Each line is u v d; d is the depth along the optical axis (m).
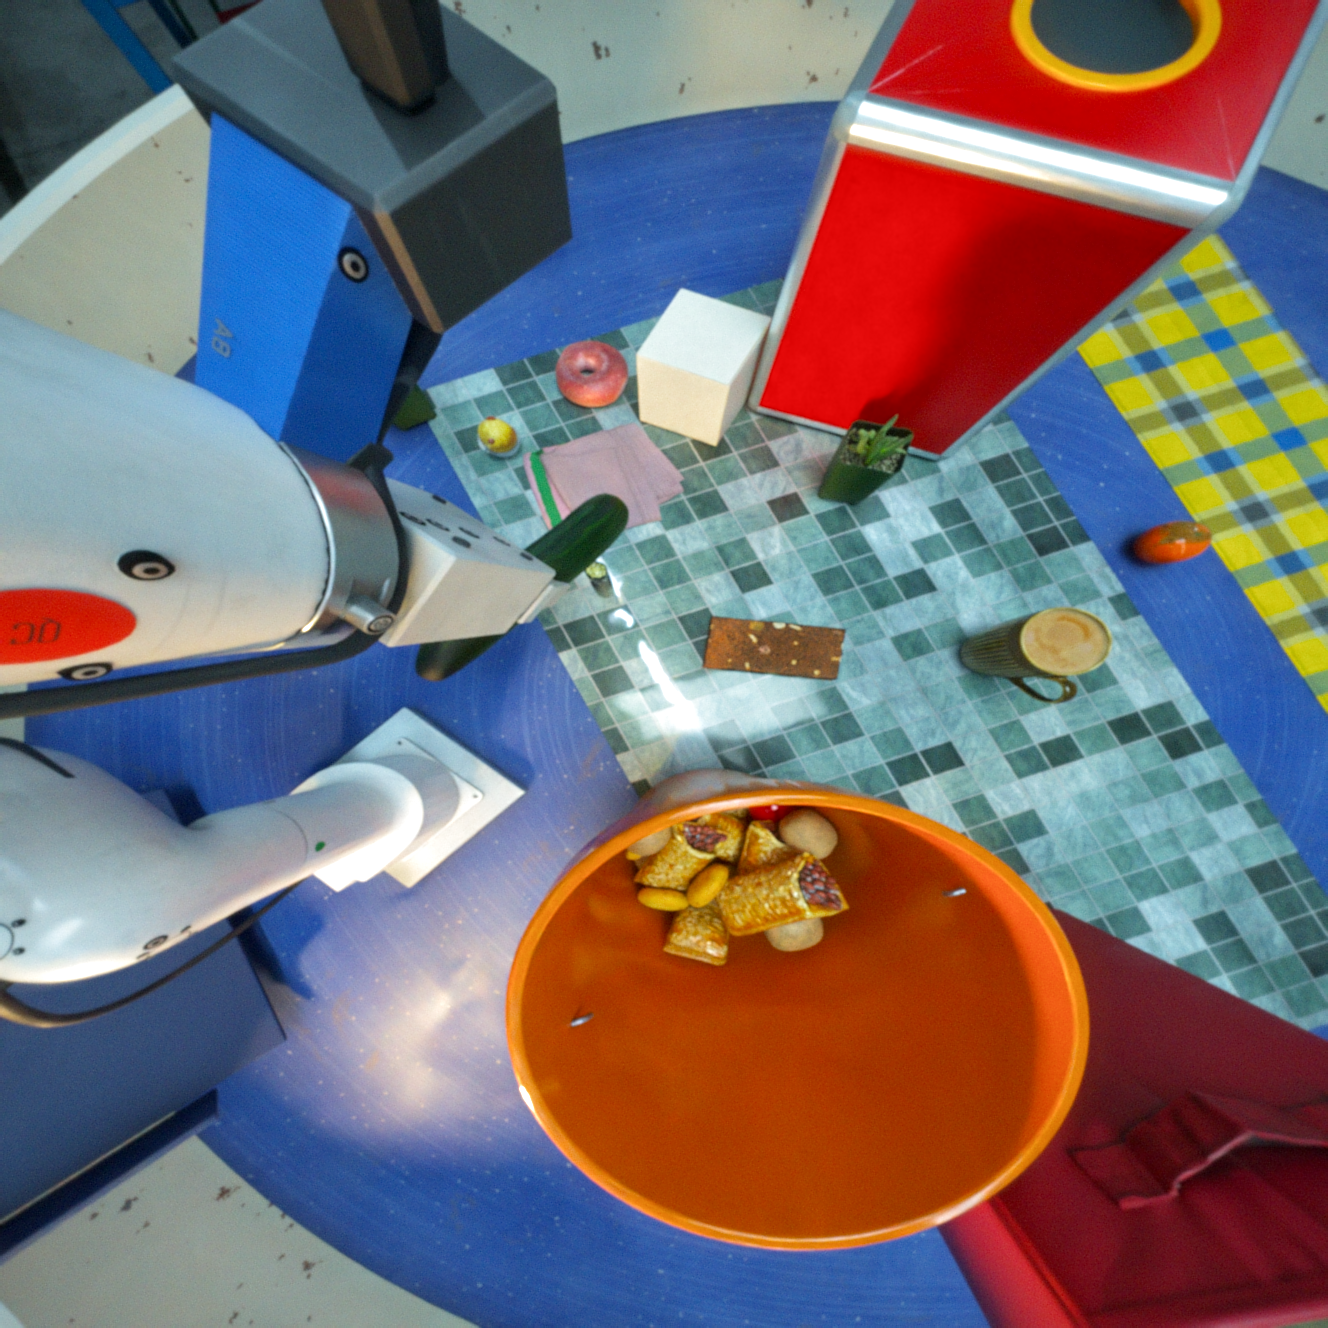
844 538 0.478
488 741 0.468
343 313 0.075
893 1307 0.428
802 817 0.345
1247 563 0.472
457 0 0.409
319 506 0.090
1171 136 0.236
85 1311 0.347
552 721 0.469
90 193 0.395
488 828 0.462
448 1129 0.443
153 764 0.470
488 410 0.491
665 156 0.511
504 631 0.207
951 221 0.274
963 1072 0.212
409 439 0.491
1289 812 0.455
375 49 0.056
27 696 0.074
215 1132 0.445
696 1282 0.431
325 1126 0.444
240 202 0.068
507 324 0.499
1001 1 0.242
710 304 0.399
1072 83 0.238
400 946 0.455
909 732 0.463
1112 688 0.464
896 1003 0.261
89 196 0.395
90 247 0.413
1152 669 0.465
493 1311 0.431
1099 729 0.461
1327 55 0.437
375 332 0.081
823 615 0.472
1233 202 0.235
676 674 0.470
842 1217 0.183
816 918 0.328
